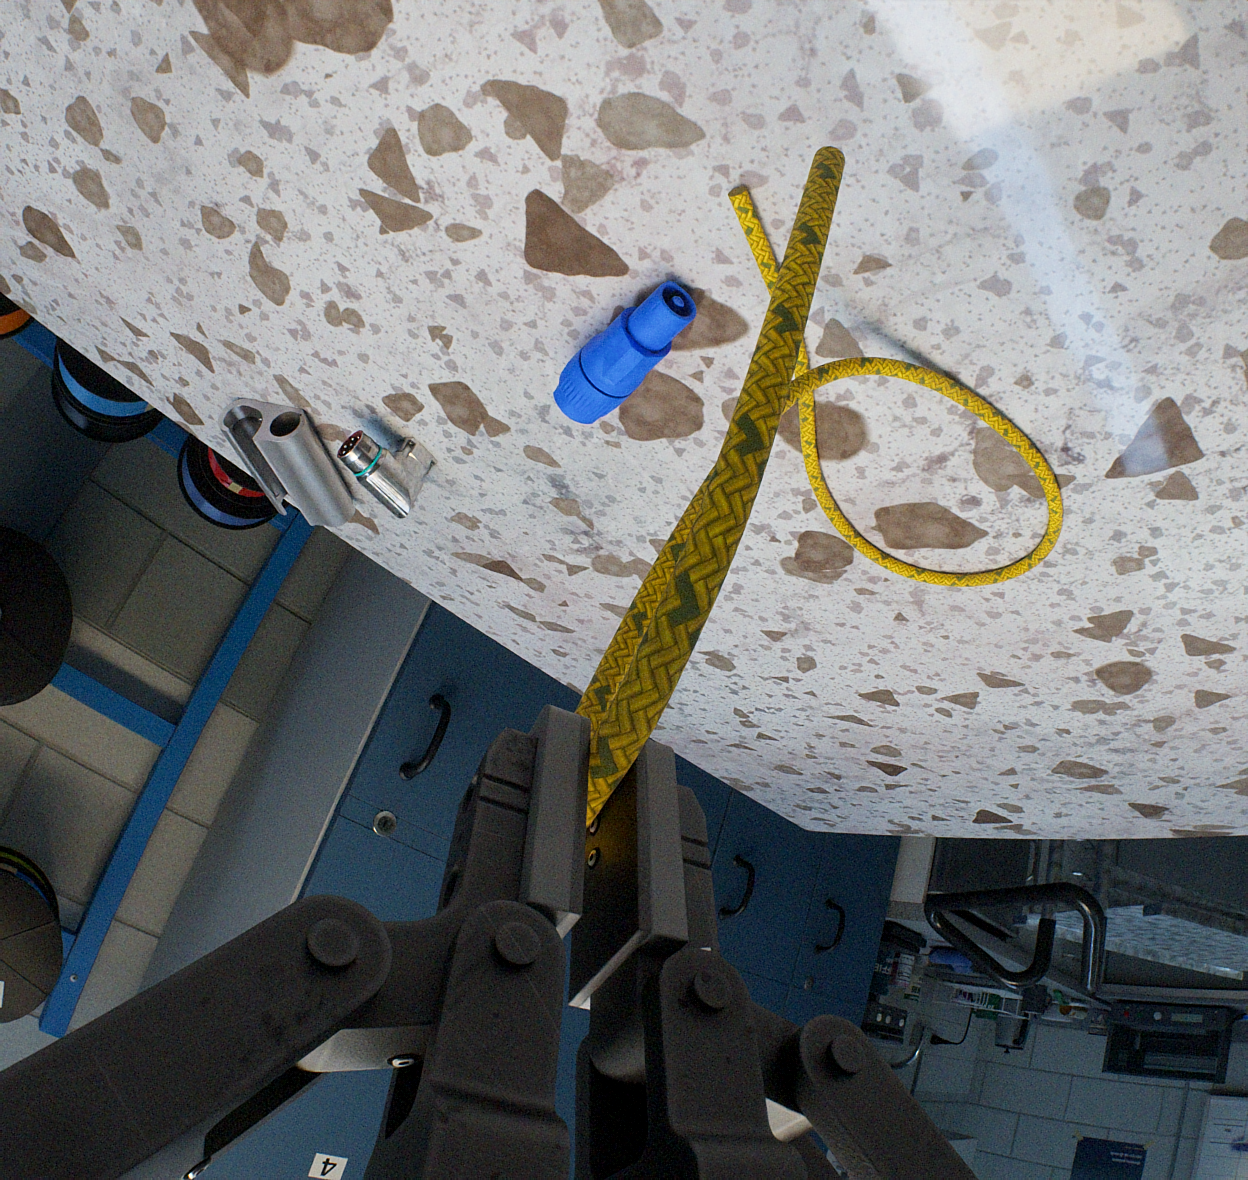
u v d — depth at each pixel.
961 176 0.215
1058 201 0.209
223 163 0.299
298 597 1.275
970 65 0.184
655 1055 0.070
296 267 0.349
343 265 0.339
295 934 0.062
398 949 0.071
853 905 1.370
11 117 0.296
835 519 0.381
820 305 0.280
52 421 1.016
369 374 0.410
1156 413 0.261
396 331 0.371
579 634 0.632
